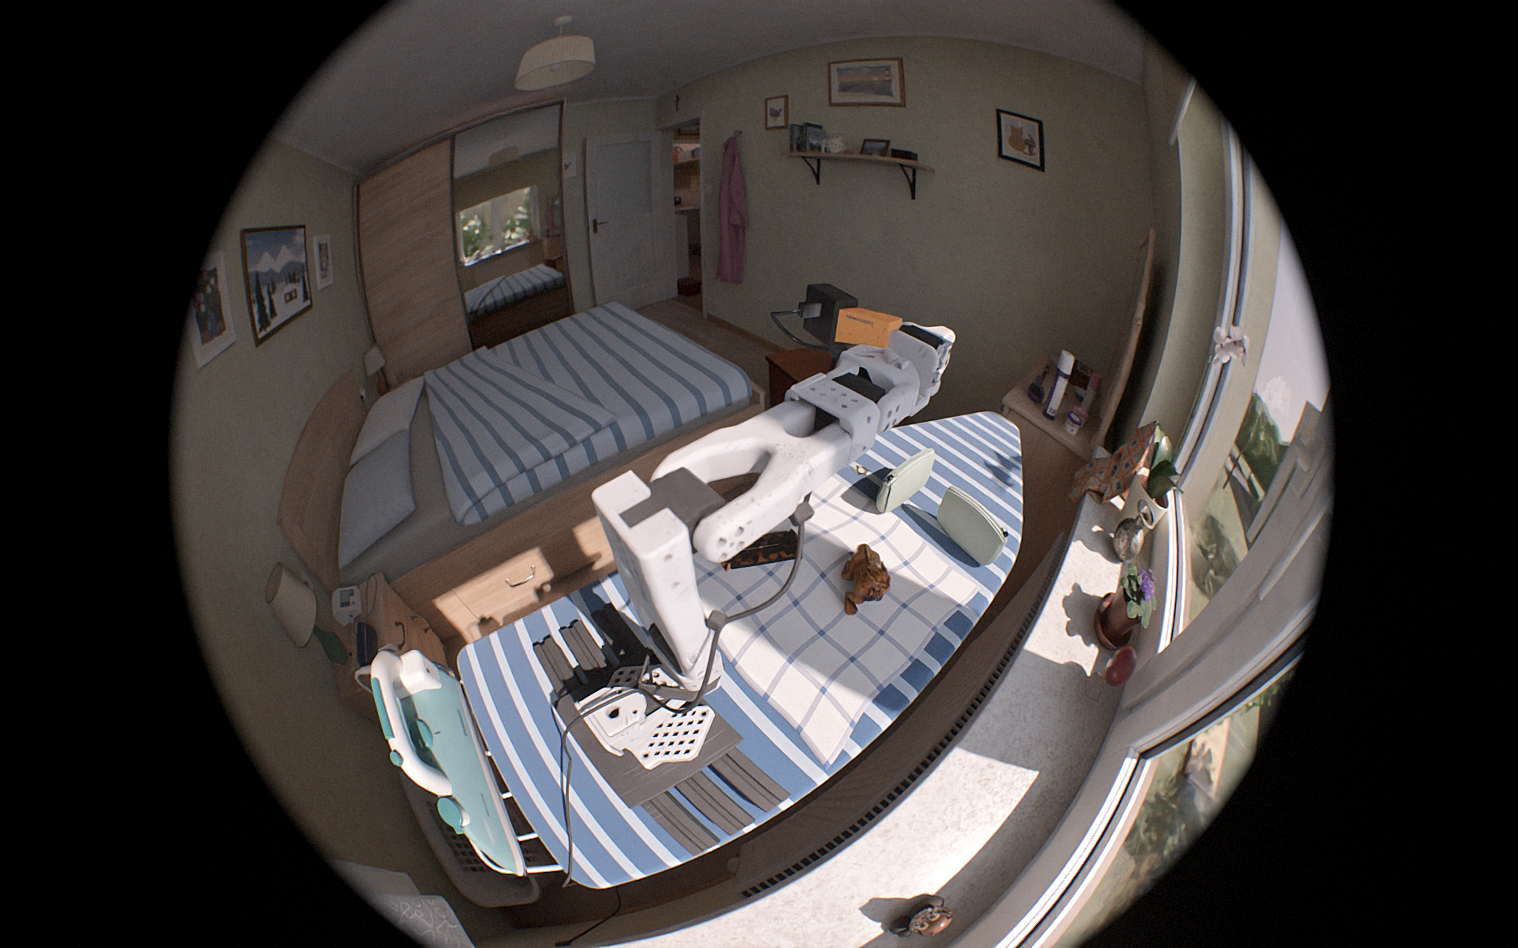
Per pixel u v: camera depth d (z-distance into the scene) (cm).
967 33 52.1
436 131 110.9
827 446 21.2
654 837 21.7
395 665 22.1
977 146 105.7
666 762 26.6
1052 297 119.8
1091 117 42.2
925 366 27.8
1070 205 86.1
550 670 33.1
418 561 94.9
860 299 213.9
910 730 69.7
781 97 164.7
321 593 54.4
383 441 120.3
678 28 94.0
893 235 174.5
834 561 49.0
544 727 29.9
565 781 25.2
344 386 112.5
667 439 148.3
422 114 69.8
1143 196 46.8
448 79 51.0
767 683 36.7
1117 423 93.6
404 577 88.8
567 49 61.9
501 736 27.4
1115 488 54.4
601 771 24.8
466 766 20.5
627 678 31.8
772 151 201.4
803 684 36.5
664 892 49.3
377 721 48.3
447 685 28.3
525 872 13.2
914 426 71.6
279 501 39.5
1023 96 64.1
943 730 42.3
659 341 182.2
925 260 167.6
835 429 22.4
